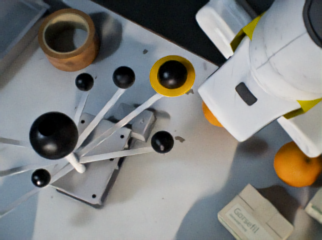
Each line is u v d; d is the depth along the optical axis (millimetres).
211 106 471
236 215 762
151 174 851
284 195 815
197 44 1792
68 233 832
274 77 428
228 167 841
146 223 823
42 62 952
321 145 521
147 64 926
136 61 931
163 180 845
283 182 822
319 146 521
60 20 939
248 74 459
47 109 916
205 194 829
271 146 846
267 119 460
